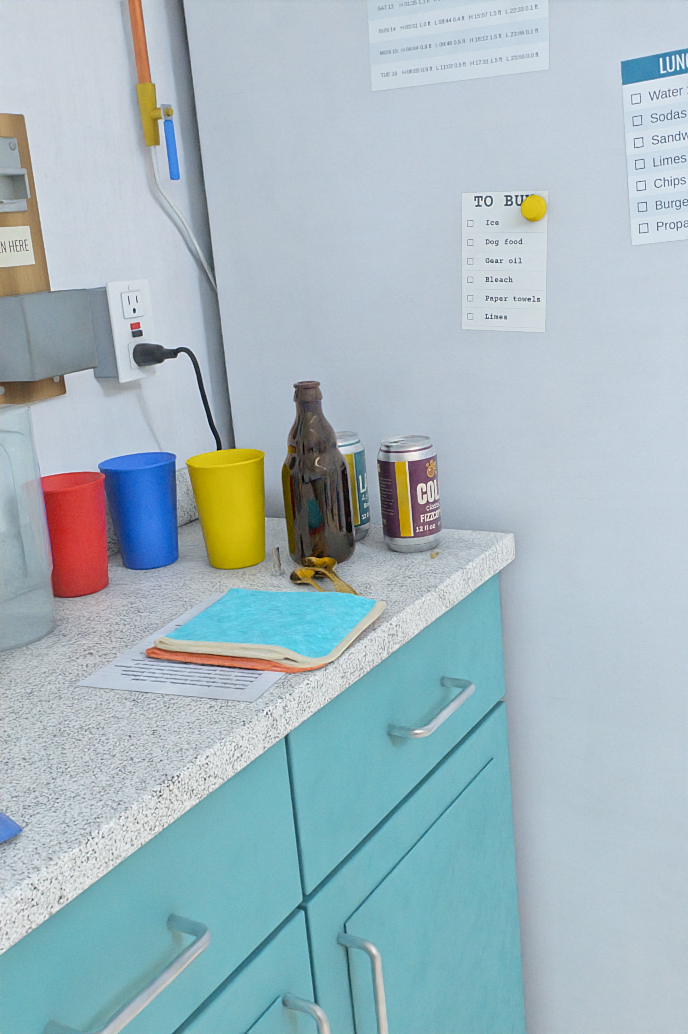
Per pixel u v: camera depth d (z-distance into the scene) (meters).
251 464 1.185
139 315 1.286
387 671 1.053
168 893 0.785
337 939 0.994
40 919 0.649
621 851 1.328
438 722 1.061
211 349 1.486
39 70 1.204
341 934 0.995
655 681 1.250
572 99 1.133
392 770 1.071
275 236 1.356
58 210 1.237
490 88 1.174
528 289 1.208
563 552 1.267
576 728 1.316
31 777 0.769
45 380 1.211
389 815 1.083
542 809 1.370
